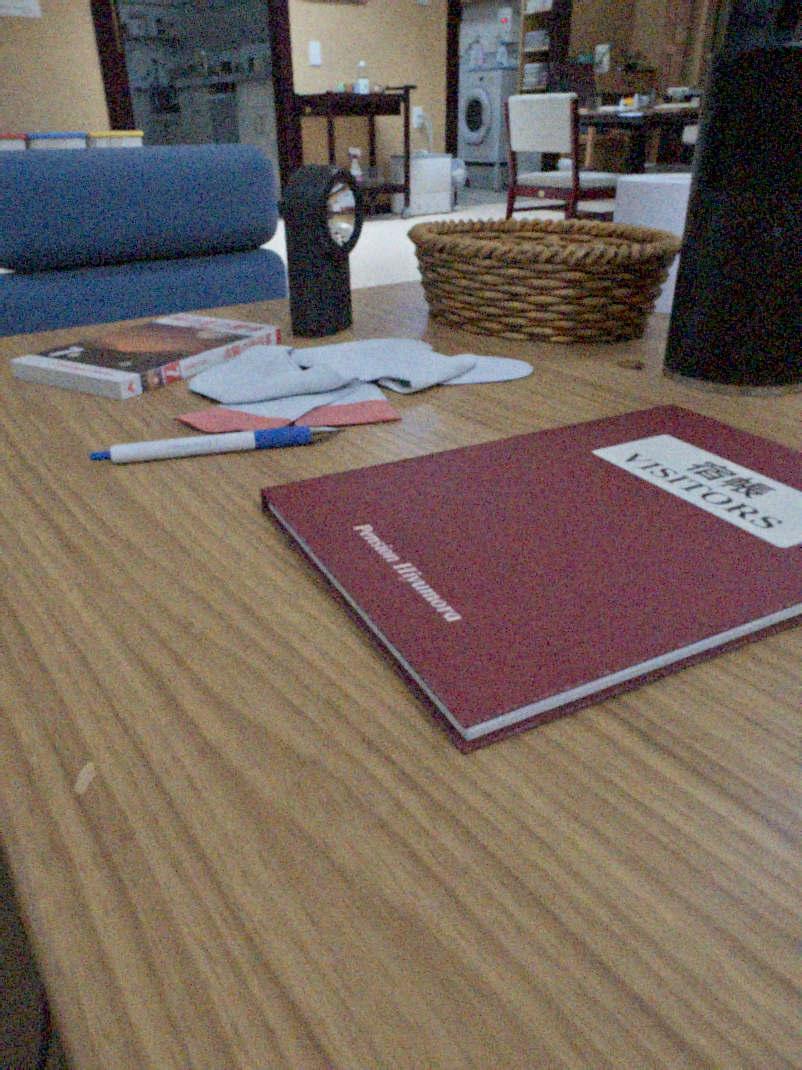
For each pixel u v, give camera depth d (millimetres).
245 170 1161
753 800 214
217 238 1176
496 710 230
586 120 3738
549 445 416
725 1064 154
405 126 4748
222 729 241
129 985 170
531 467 390
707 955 175
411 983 170
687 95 5412
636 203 730
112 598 309
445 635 264
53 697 256
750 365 515
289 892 190
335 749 233
